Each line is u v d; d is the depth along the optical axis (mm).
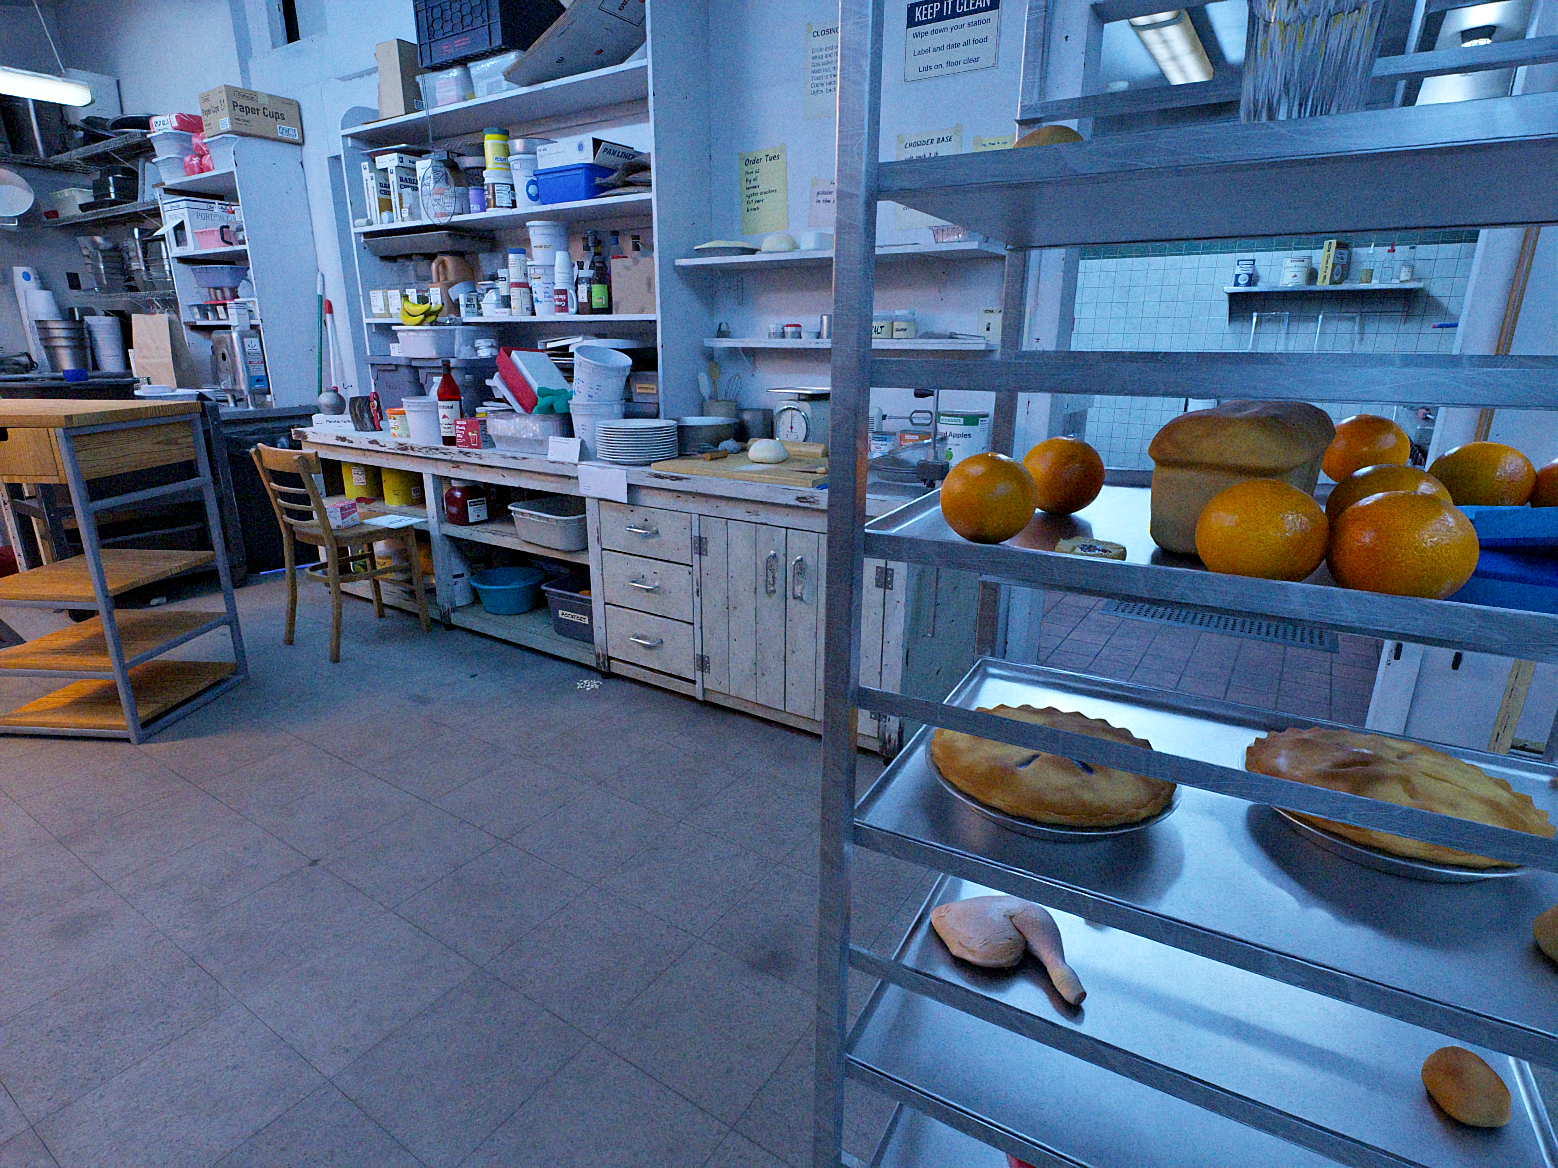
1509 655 839
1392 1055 859
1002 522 666
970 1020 902
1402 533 501
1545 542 546
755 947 1666
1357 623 520
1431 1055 824
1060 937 988
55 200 5413
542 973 1597
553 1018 1492
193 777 2300
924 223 2607
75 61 5494
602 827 2070
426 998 1536
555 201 3043
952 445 2541
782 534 2369
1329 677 2990
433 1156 1241
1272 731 875
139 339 4448
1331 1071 840
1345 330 5293
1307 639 3341
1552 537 543
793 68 2728
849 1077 836
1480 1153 756
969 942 984
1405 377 478
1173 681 2953
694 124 2880
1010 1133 761
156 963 1620
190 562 2700
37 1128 1283
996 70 2388
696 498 2513
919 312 2687
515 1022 1483
